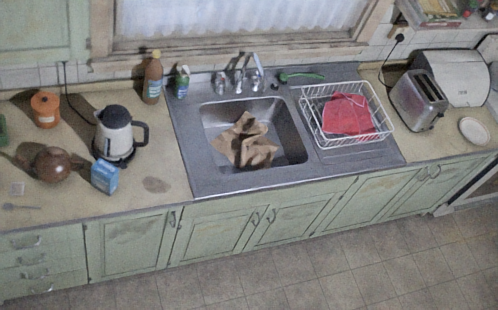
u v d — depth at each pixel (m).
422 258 3.126
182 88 2.168
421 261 3.111
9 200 1.785
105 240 2.073
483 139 2.533
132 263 2.386
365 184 2.427
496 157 2.738
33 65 1.927
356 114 2.415
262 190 2.086
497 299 3.081
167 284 2.665
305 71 2.492
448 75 2.509
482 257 3.237
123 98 2.161
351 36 2.404
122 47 2.025
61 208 1.816
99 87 2.133
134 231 2.082
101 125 1.814
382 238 3.141
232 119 2.413
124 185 1.929
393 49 2.493
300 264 2.911
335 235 3.075
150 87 2.076
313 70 2.505
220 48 2.176
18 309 2.415
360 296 2.882
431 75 2.435
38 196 1.820
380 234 3.155
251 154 2.316
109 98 2.143
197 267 2.758
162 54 2.078
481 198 3.209
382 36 2.454
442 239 3.244
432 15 2.152
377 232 3.158
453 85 2.521
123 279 2.625
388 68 2.682
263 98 2.358
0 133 1.853
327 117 2.251
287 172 2.143
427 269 3.088
